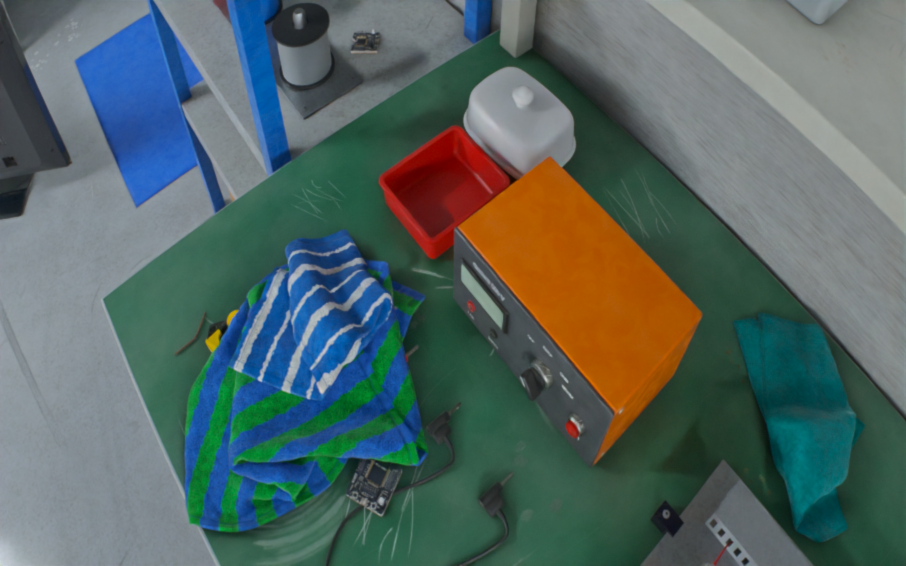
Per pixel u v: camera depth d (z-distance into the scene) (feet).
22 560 4.495
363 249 2.704
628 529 2.156
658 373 2.119
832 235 2.398
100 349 5.534
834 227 2.374
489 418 2.351
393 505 2.176
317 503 2.165
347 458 2.243
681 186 2.951
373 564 2.071
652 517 2.152
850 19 1.379
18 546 4.548
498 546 2.119
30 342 5.521
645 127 3.052
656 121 2.972
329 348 2.222
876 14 1.407
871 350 2.447
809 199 2.425
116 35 7.865
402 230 2.760
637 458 2.288
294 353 2.304
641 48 2.836
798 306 2.640
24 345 5.500
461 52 3.372
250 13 2.489
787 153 2.424
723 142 2.687
